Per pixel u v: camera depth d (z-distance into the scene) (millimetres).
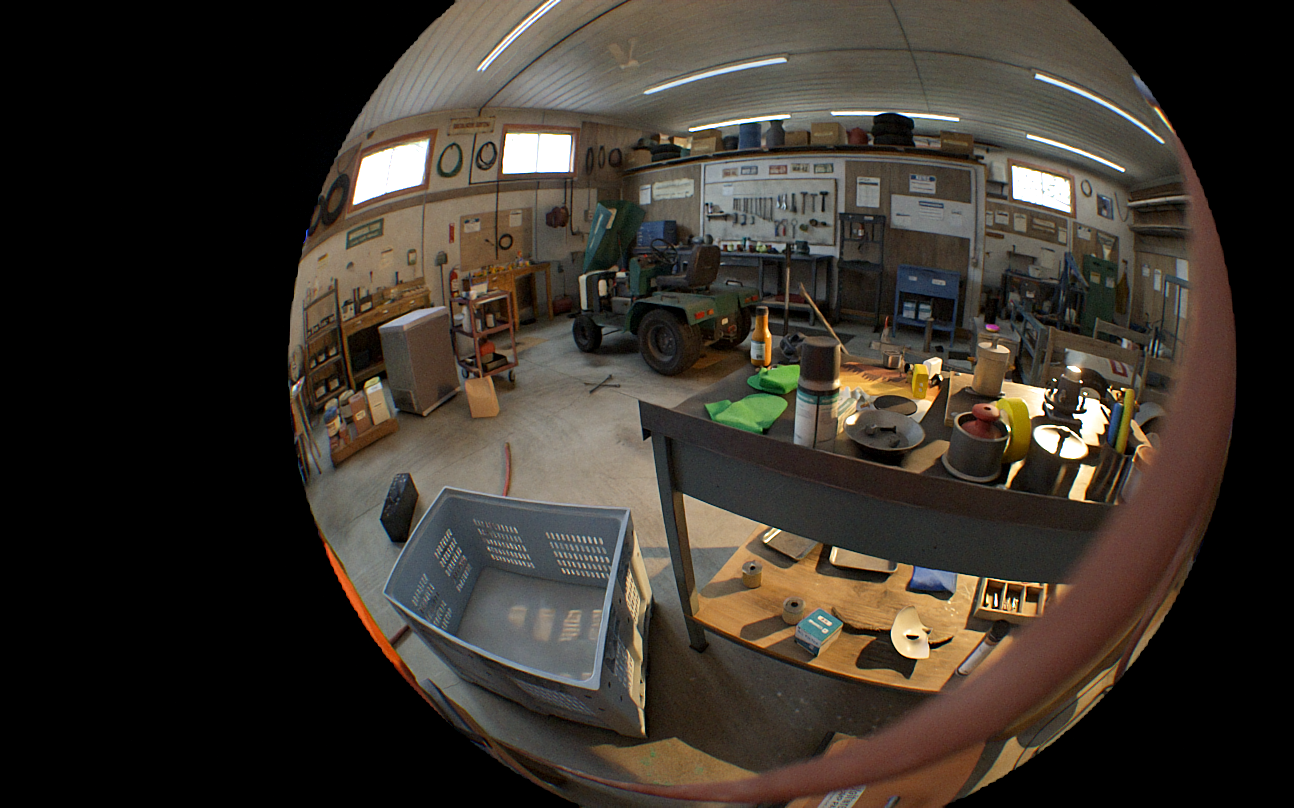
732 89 5114
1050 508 412
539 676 459
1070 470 448
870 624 896
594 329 3803
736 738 677
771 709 794
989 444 535
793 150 5215
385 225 2720
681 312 3216
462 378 3120
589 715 592
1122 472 385
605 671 547
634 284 3609
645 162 6369
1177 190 2024
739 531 1623
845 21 2655
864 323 5405
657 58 3613
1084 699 334
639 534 1555
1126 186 4351
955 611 886
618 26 2550
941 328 4422
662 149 5920
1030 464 513
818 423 585
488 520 1003
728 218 5955
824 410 578
